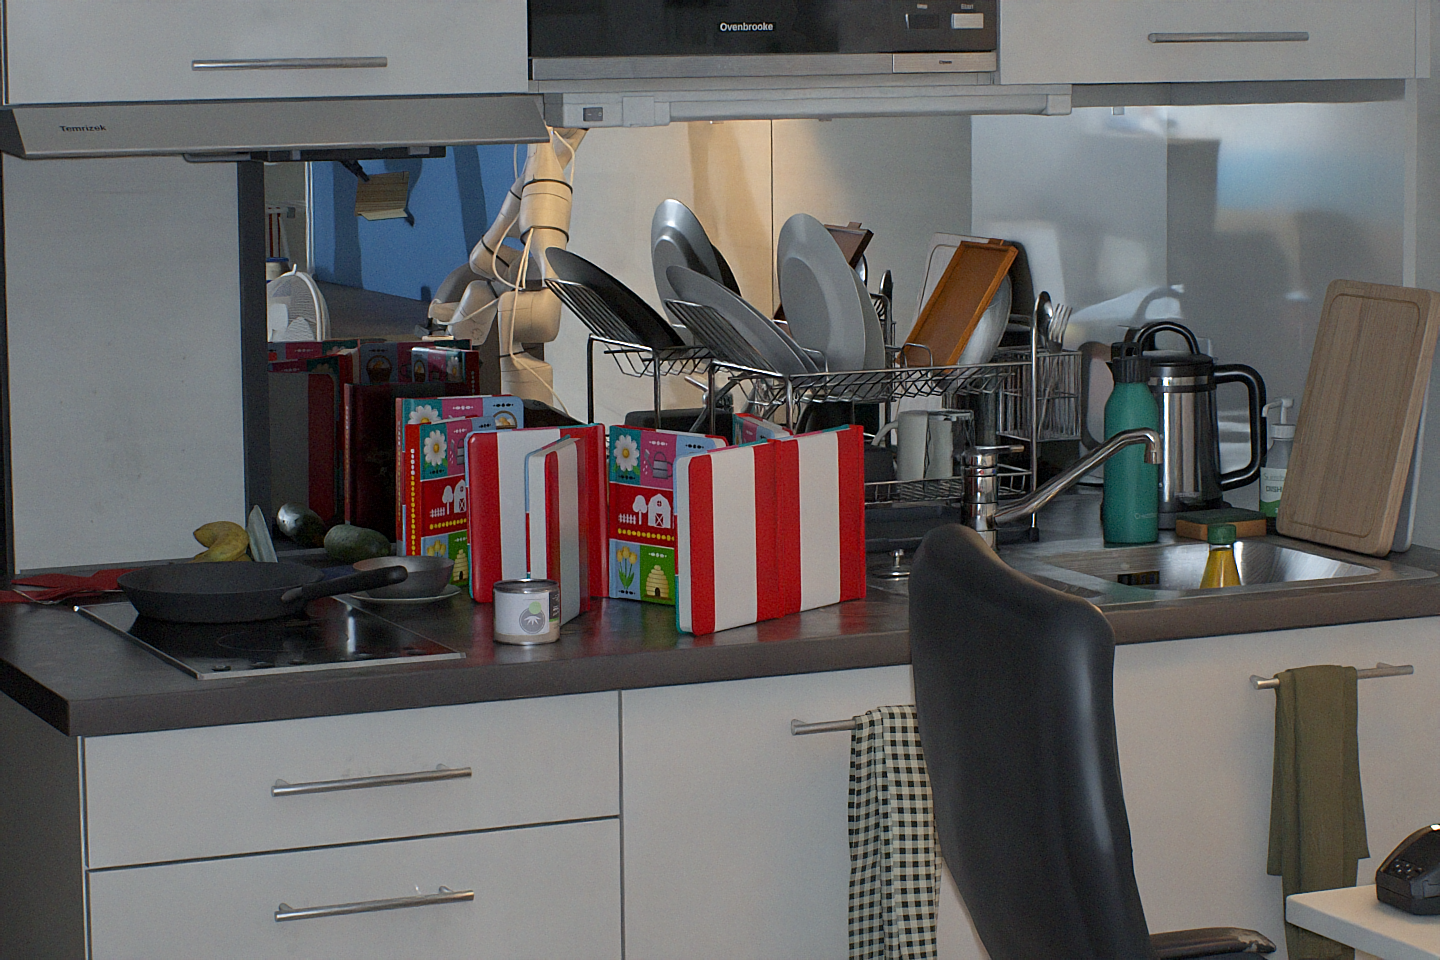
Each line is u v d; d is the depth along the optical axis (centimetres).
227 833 396.0
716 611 423.4
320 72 416.0
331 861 401.1
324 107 414.6
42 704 394.9
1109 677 300.0
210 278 477.6
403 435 478.1
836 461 440.3
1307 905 361.4
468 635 423.2
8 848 421.8
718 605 423.6
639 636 421.6
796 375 475.8
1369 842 456.5
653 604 443.7
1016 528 490.1
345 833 401.5
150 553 478.4
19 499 470.5
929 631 325.5
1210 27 462.4
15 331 468.0
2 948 427.7
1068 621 300.7
